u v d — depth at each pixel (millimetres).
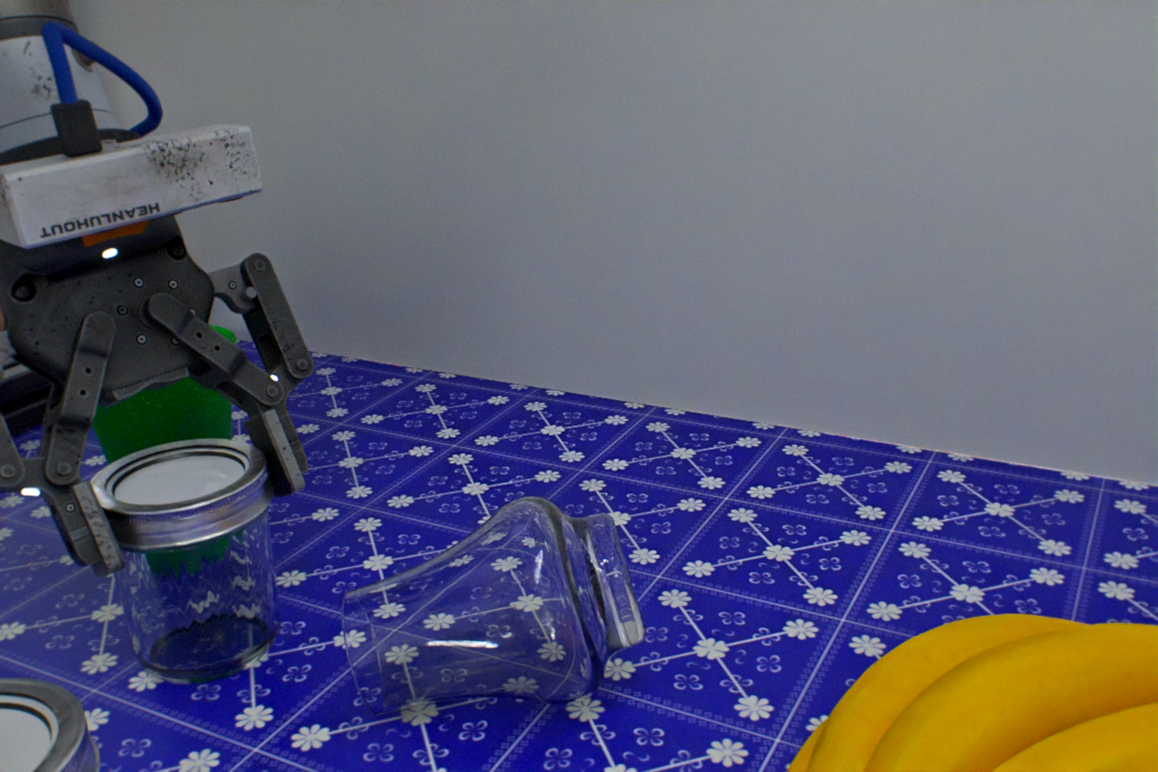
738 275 696
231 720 463
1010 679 326
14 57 436
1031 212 603
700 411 742
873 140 629
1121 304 598
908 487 632
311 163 826
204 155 413
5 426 428
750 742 437
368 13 759
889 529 588
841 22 616
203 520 454
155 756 444
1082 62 568
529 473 668
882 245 647
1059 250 603
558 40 699
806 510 611
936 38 596
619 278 737
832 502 618
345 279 849
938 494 622
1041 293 615
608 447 698
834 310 674
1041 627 380
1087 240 595
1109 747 295
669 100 678
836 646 493
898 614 514
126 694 483
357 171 809
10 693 340
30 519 640
